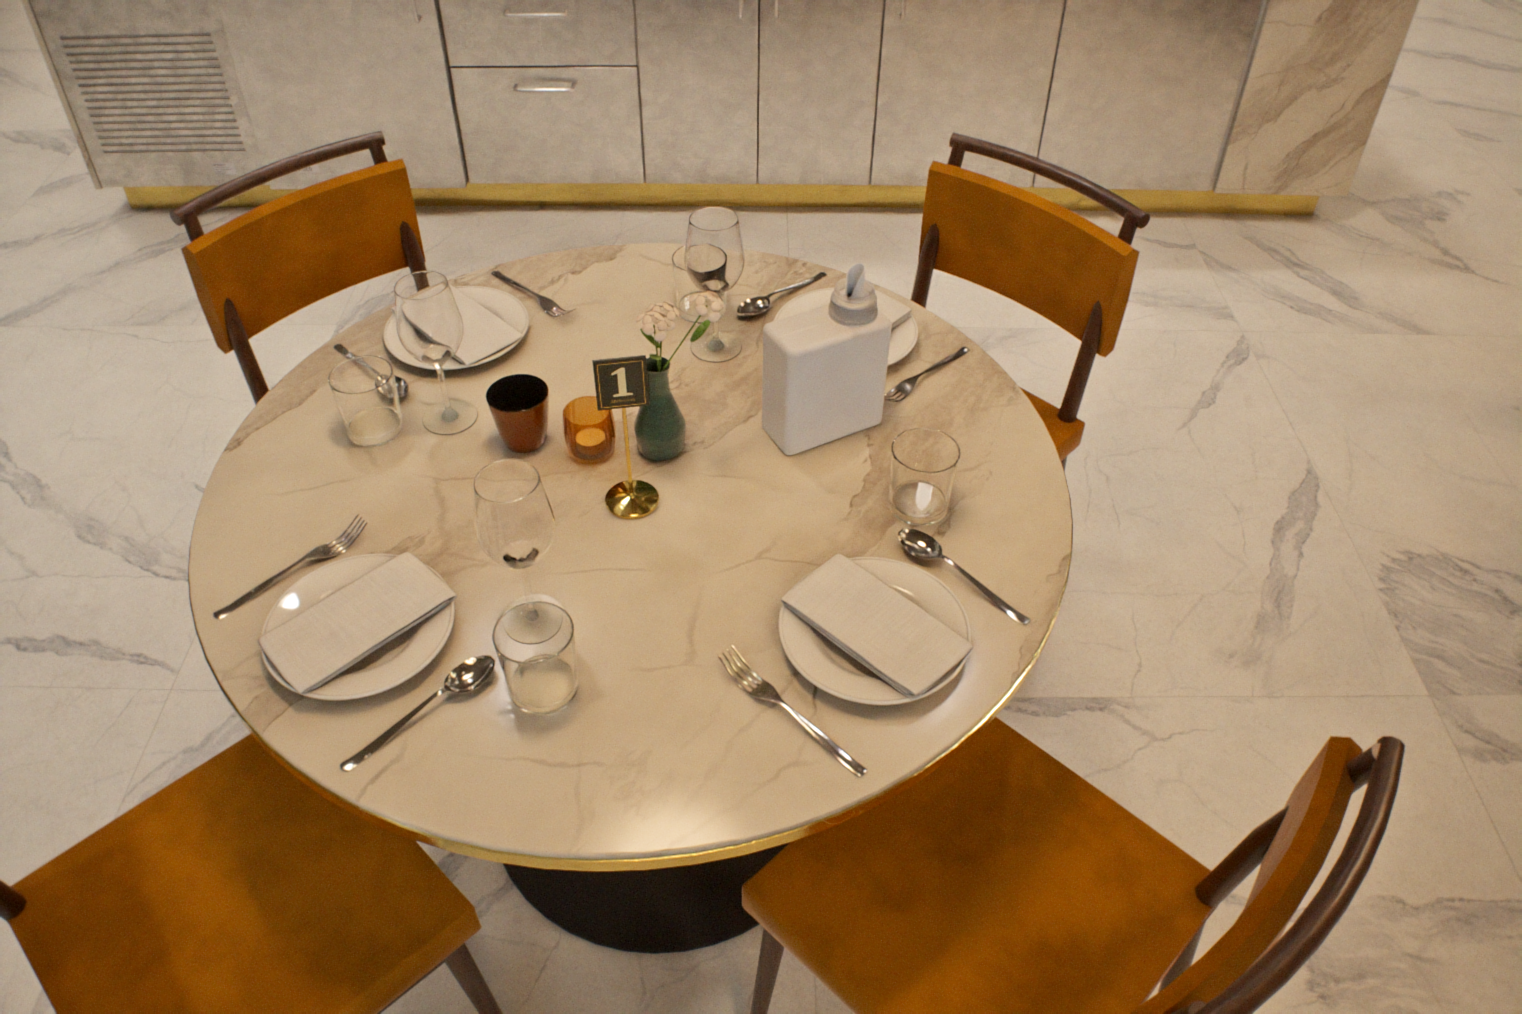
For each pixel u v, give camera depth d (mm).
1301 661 2191
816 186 3404
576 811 1099
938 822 1404
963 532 1380
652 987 1725
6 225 3376
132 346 2919
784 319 1414
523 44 3047
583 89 3136
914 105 3167
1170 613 2280
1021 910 1320
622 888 1823
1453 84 4223
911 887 1341
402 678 1186
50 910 1302
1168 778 1999
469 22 3005
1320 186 3323
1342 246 3327
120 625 2235
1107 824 1402
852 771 1133
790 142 3245
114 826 1385
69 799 1945
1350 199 3538
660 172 3310
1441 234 3391
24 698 2101
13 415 2712
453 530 1376
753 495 1425
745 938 1784
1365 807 999
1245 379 2846
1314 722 2086
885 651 1211
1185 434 2687
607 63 3085
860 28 3018
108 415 2713
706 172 3310
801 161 3286
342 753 1144
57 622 2238
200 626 1263
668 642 1253
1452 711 2103
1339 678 2161
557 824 1089
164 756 2014
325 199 1902
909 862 1365
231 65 3078
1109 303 1820
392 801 1105
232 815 1400
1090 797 1430
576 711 1185
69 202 3476
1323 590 2327
